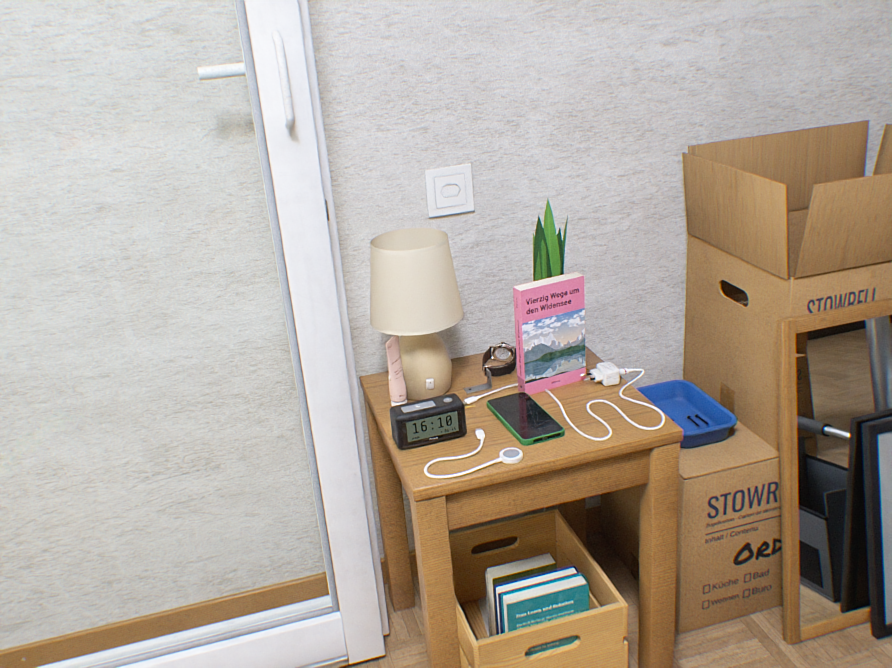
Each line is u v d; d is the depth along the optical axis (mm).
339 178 1481
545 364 1433
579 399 1413
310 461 1421
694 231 1646
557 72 1521
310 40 1225
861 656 1515
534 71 1509
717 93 1620
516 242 1615
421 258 1340
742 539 1555
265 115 1196
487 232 1592
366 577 1516
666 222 1688
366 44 1416
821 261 1386
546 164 1577
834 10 1626
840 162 1724
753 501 1530
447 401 1310
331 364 1355
